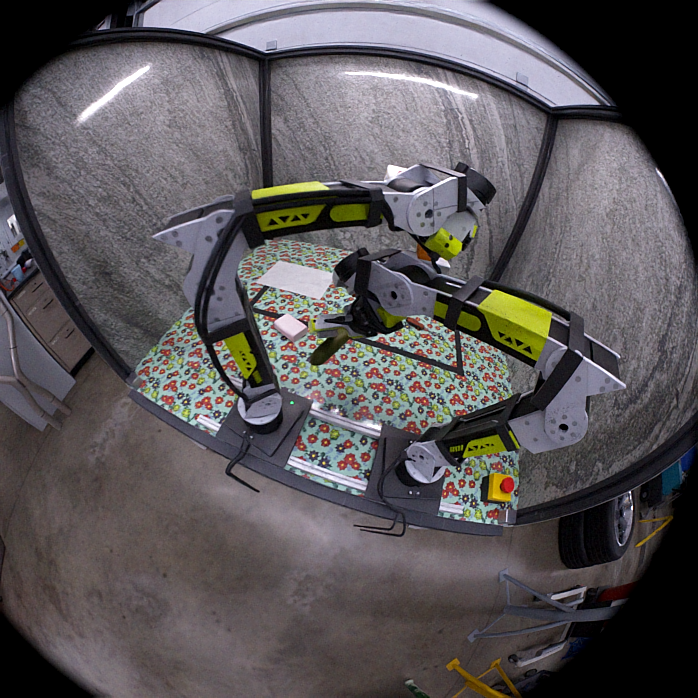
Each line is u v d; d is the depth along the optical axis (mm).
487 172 580
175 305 767
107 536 766
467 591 654
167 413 575
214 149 598
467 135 503
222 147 624
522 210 600
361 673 413
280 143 804
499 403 253
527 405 195
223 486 1063
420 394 631
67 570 510
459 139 534
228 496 1033
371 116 599
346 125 664
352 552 877
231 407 595
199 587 713
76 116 135
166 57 184
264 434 512
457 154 588
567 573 451
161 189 505
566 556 516
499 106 326
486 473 475
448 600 646
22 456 867
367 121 623
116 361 551
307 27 320
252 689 320
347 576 800
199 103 413
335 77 488
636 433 113
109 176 330
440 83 370
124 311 560
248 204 155
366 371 678
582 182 229
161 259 630
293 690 337
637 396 130
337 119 652
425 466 368
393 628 591
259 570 810
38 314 918
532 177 474
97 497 895
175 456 1137
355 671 426
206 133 523
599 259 249
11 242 2014
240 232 181
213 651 472
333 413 594
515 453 498
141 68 163
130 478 1015
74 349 1314
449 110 453
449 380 662
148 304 644
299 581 785
